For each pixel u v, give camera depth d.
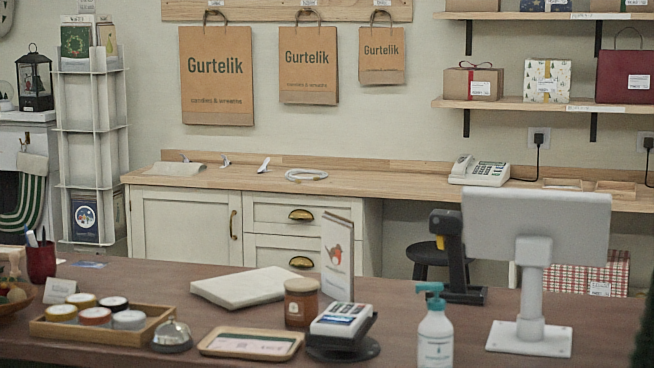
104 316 1.885
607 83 3.299
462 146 3.689
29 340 1.878
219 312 2.041
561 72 3.315
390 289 2.197
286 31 3.749
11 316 1.991
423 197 3.380
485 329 1.932
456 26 3.608
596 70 3.397
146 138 4.066
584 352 1.806
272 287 2.148
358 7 3.679
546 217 1.790
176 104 3.996
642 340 1.567
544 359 1.772
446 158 3.716
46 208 4.015
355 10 3.685
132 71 4.024
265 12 3.788
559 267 3.378
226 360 1.772
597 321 1.977
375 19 3.669
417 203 3.784
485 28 3.579
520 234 1.842
